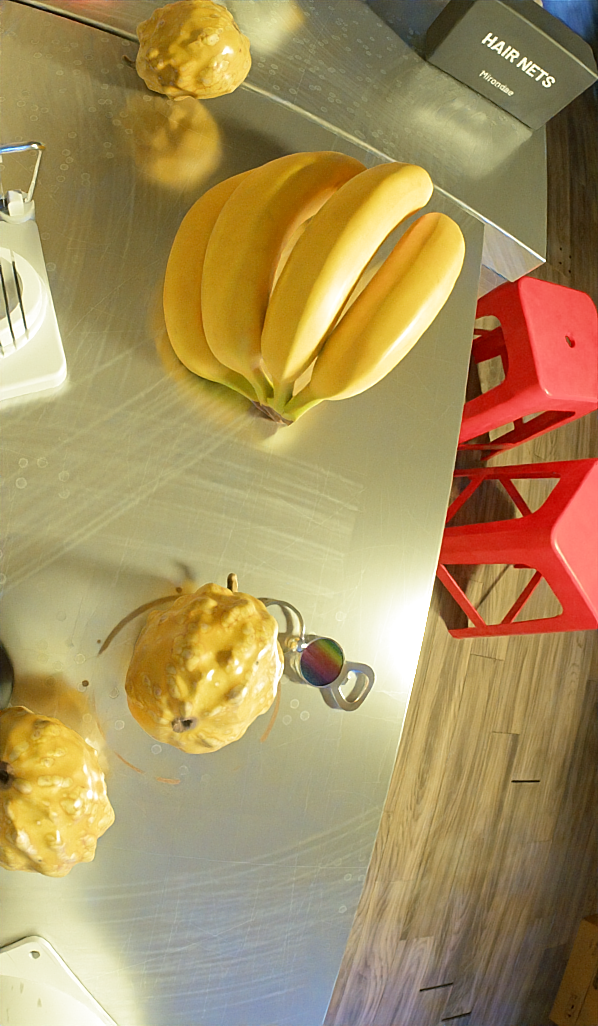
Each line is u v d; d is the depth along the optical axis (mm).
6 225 218
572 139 1955
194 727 187
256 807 247
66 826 157
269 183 217
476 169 388
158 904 218
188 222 241
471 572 1333
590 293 1767
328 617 279
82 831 163
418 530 310
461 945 1182
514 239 394
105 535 236
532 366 904
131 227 259
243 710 192
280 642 266
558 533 860
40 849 150
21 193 210
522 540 908
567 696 1441
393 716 287
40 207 238
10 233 218
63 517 229
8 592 214
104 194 254
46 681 216
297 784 258
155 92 274
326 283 208
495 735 1306
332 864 259
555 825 1372
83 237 247
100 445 240
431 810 1195
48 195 241
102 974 199
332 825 263
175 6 217
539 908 1315
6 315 202
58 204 243
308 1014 237
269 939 237
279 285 214
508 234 391
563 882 1367
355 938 1061
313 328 215
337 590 283
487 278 454
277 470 277
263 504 272
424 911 1149
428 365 331
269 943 237
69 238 244
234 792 244
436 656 1255
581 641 1492
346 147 331
